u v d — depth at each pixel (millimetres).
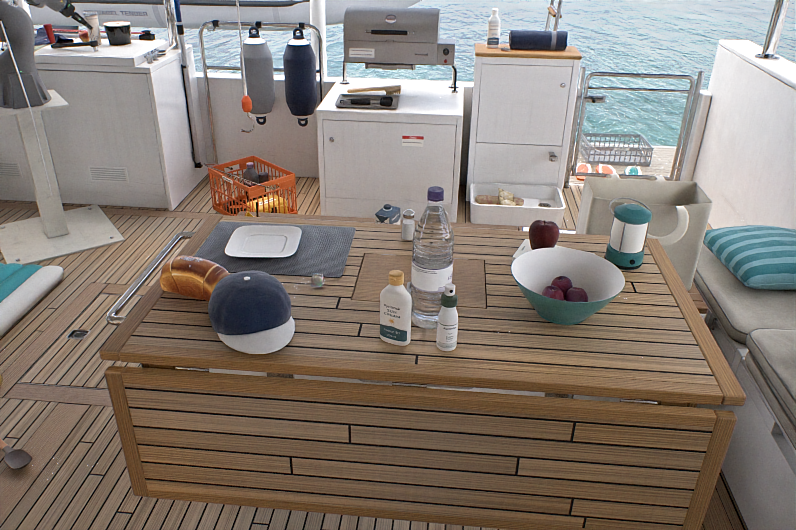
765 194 3085
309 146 4171
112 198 3835
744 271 2155
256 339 1396
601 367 1363
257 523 1915
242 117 4125
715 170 3687
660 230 2140
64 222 3464
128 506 1963
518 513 1453
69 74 3480
